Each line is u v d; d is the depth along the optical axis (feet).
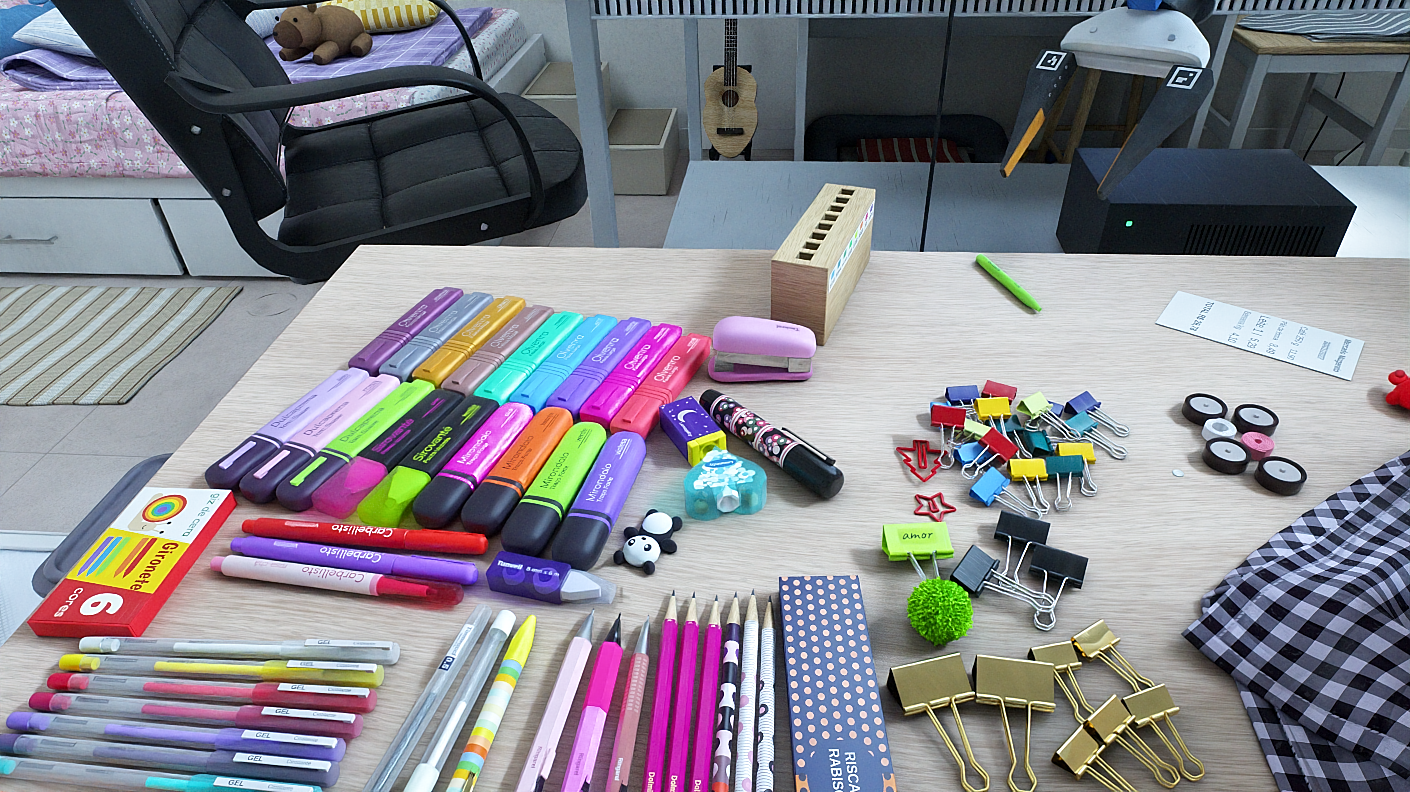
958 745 1.205
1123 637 1.341
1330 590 1.313
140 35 3.661
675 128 9.308
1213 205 5.051
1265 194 5.136
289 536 1.548
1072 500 1.585
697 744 1.194
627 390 1.834
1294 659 1.270
